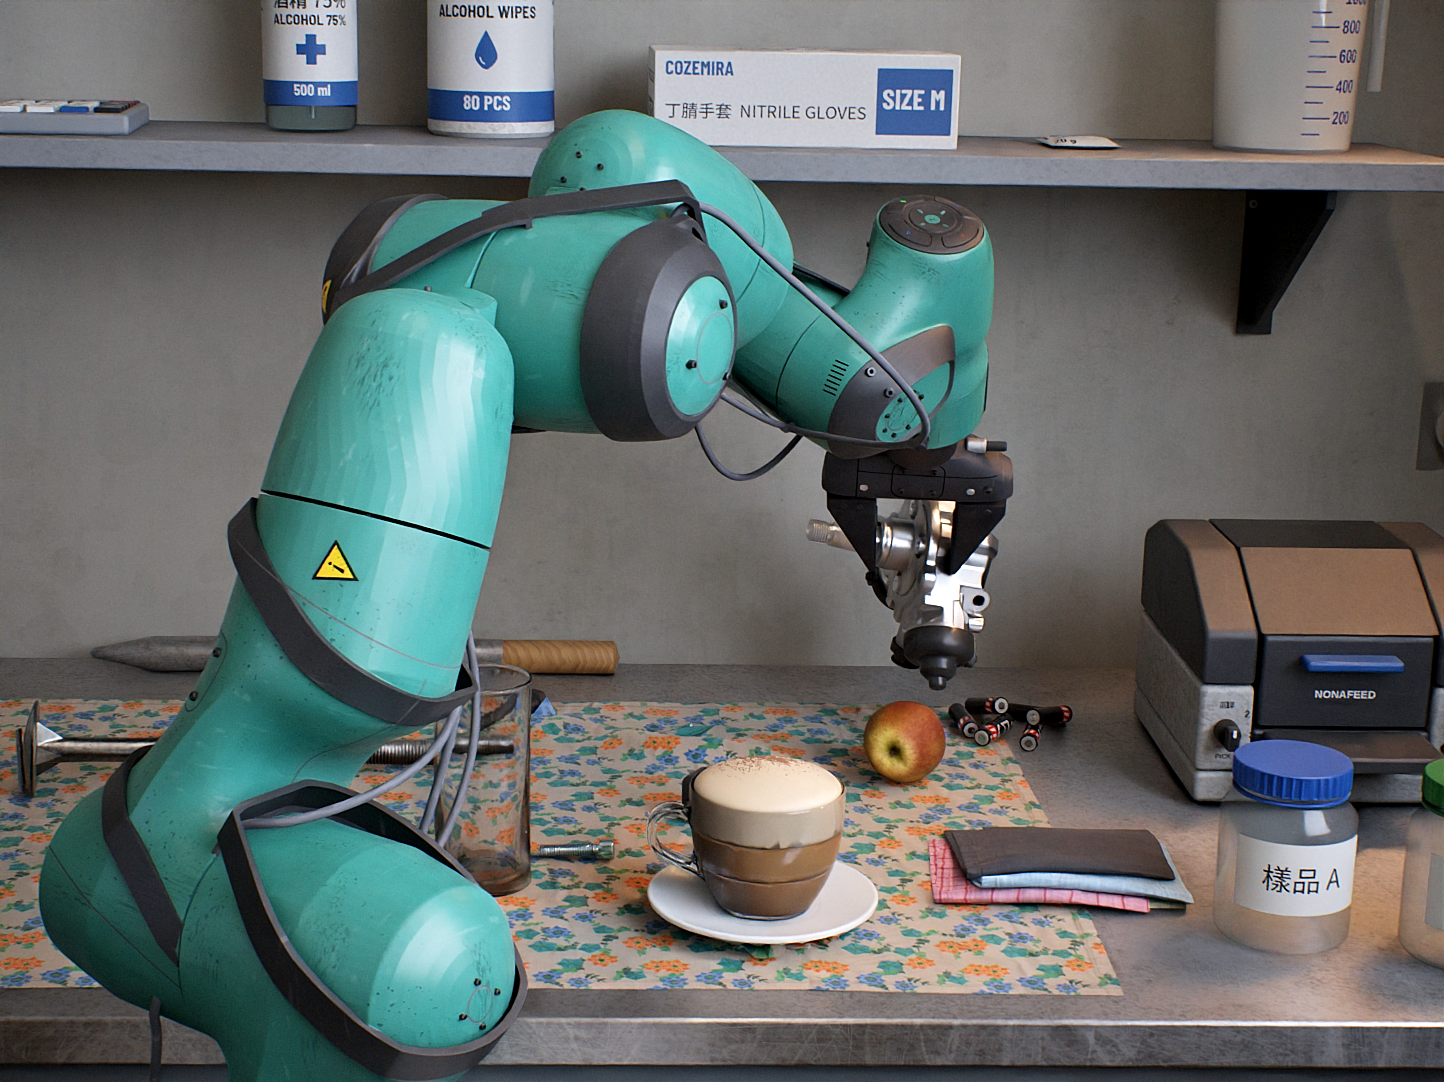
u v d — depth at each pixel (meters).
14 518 1.938
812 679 1.949
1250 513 1.973
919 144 1.720
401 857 0.999
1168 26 1.872
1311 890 1.396
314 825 1.028
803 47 1.866
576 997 1.332
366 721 1.024
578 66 1.864
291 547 1.015
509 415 1.062
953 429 1.574
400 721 1.031
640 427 1.093
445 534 1.042
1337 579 1.668
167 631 1.966
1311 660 1.616
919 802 1.659
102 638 1.965
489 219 1.112
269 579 1.015
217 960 0.991
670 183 1.147
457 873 1.009
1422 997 1.357
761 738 1.791
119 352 1.907
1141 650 1.827
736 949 1.397
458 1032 0.970
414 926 0.962
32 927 1.413
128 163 1.654
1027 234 1.909
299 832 1.019
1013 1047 1.319
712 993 1.341
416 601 1.019
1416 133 1.899
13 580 1.950
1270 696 1.638
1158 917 1.465
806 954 1.394
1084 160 1.677
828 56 1.700
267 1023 0.977
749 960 1.386
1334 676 1.636
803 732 1.808
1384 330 1.938
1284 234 1.829
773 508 1.958
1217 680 1.633
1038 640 1.994
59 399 1.915
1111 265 1.917
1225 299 1.927
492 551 1.958
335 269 1.137
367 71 1.859
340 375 1.026
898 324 1.457
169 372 1.912
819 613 1.981
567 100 1.870
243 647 1.019
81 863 1.051
